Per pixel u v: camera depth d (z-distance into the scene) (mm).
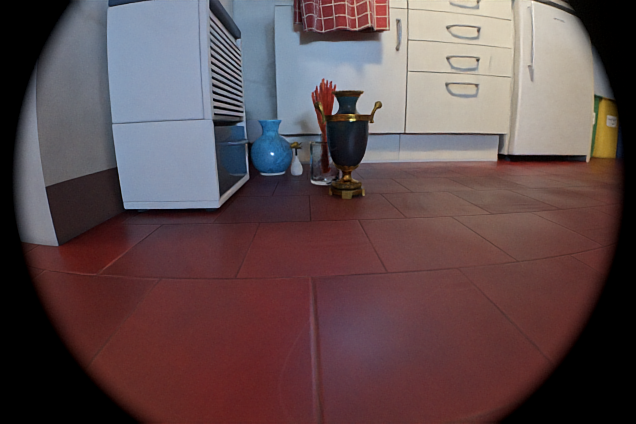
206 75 530
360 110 1221
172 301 287
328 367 206
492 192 735
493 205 617
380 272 349
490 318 251
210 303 287
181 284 321
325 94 789
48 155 389
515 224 494
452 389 178
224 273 349
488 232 464
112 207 563
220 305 284
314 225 515
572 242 399
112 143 567
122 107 532
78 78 453
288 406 172
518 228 474
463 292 298
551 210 564
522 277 317
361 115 642
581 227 456
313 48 1155
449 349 217
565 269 322
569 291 274
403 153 1340
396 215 565
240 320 261
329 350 224
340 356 217
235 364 207
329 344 231
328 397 179
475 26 1123
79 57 449
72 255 376
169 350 217
